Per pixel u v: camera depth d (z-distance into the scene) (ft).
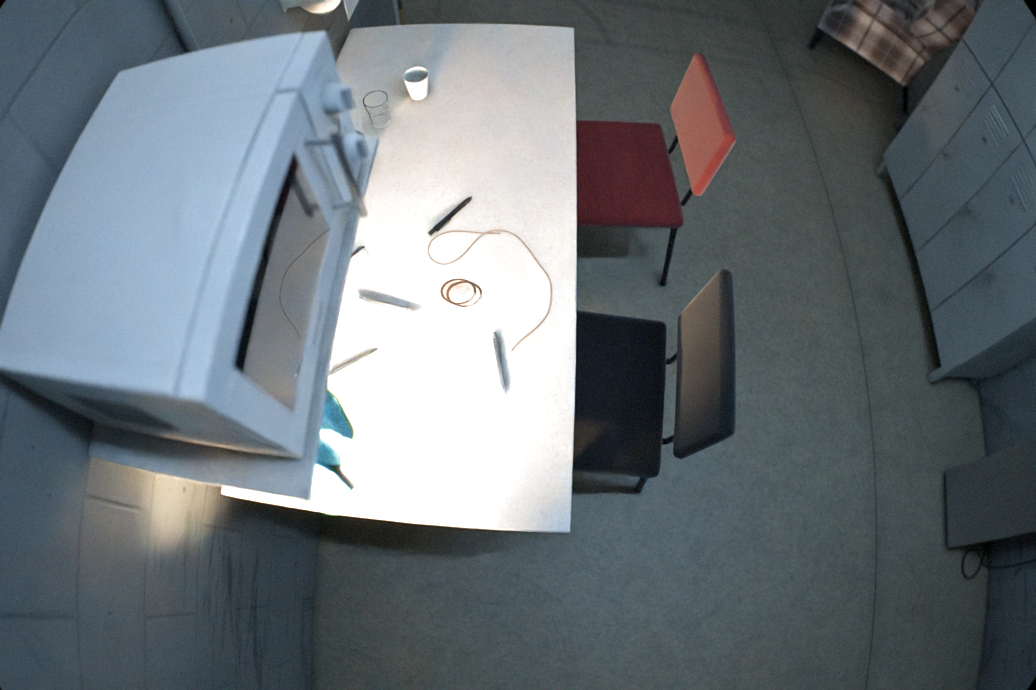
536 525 3.462
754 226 7.218
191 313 1.397
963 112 5.051
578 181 5.540
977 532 4.866
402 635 5.335
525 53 5.024
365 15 5.735
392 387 3.783
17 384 1.580
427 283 4.069
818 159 7.770
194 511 3.156
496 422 3.705
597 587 5.557
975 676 4.675
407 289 4.051
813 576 5.515
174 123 1.680
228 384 1.466
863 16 7.421
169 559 2.779
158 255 1.465
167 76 1.798
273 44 1.822
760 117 8.044
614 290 6.813
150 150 1.635
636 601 5.493
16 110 1.325
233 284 1.462
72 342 1.357
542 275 4.099
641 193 5.501
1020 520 4.058
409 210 4.304
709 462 6.050
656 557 5.669
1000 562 5.075
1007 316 4.614
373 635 5.322
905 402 6.289
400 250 4.170
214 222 1.503
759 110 8.108
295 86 1.724
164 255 1.464
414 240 4.202
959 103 5.095
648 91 8.136
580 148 5.706
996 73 4.116
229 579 3.564
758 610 5.402
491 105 4.734
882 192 7.607
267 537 4.339
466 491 3.537
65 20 1.431
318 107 1.934
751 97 8.220
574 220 4.278
